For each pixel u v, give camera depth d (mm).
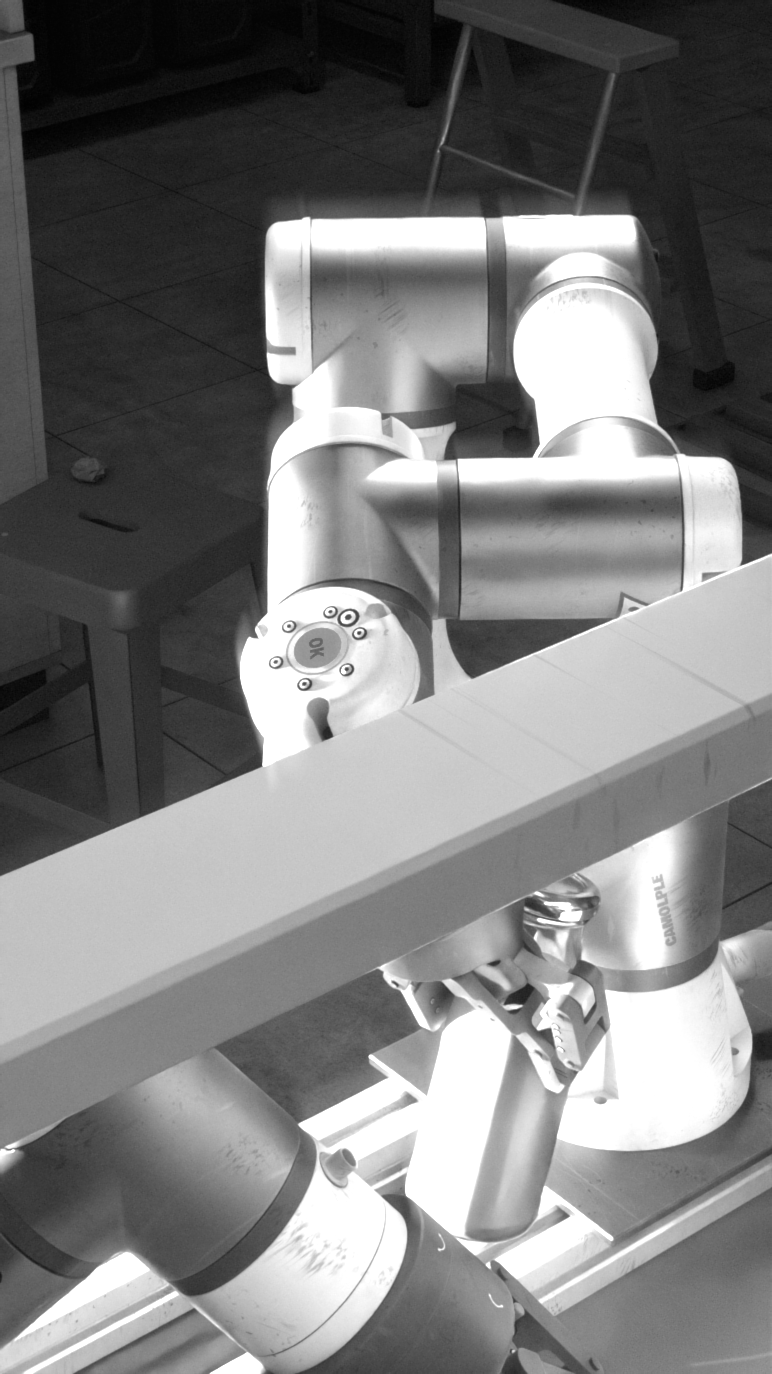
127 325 4745
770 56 6039
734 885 3246
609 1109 1327
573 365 1155
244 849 390
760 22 6261
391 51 6094
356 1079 2934
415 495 1053
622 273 1219
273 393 4490
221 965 369
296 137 5595
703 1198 1350
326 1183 837
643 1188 1311
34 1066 354
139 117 5714
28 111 5438
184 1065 816
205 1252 820
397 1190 1372
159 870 385
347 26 6261
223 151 5525
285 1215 825
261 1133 827
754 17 6295
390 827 394
